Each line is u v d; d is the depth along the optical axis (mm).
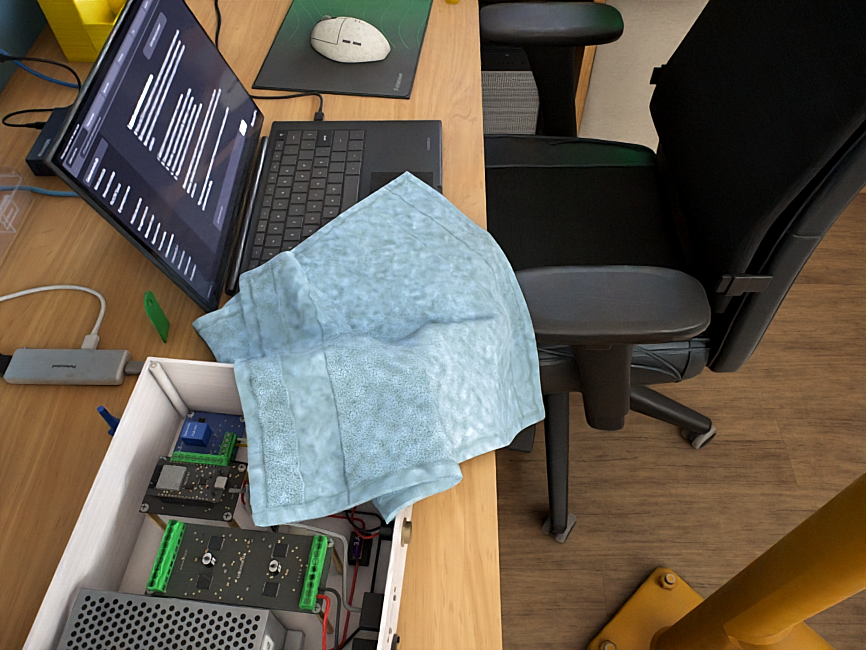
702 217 893
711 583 1260
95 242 730
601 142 1185
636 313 721
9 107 874
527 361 717
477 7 1006
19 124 828
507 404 677
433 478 452
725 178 838
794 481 1376
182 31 691
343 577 458
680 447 1424
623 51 1543
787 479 1379
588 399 892
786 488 1368
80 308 676
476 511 547
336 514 544
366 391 500
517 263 1033
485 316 656
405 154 791
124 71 590
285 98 875
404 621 498
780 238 795
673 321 715
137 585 513
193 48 704
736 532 1316
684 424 1351
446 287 666
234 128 750
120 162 561
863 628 1210
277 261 659
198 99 693
